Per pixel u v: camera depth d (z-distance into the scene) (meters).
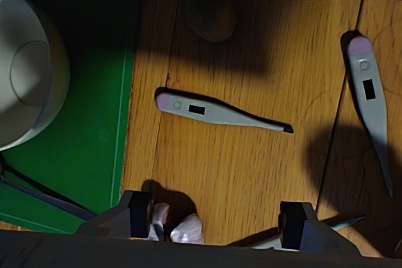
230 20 0.275
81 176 0.363
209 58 0.317
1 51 0.366
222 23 0.270
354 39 0.268
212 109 0.308
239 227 0.317
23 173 0.389
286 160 0.300
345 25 0.278
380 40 0.271
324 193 0.291
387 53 0.270
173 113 0.322
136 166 0.348
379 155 0.269
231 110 0.305
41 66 0.362
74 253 0.122
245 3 0.303
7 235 0.129
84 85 0.355
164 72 0.332
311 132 0.291
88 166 0.360
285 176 0.301
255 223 0.312
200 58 0.319
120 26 0.337
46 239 0.128
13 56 0.370
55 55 0.287
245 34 0.305
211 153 0.321
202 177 0.326
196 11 0.267
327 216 0.291
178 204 0.336
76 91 0.359
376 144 0.268
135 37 0.334
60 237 0.130
